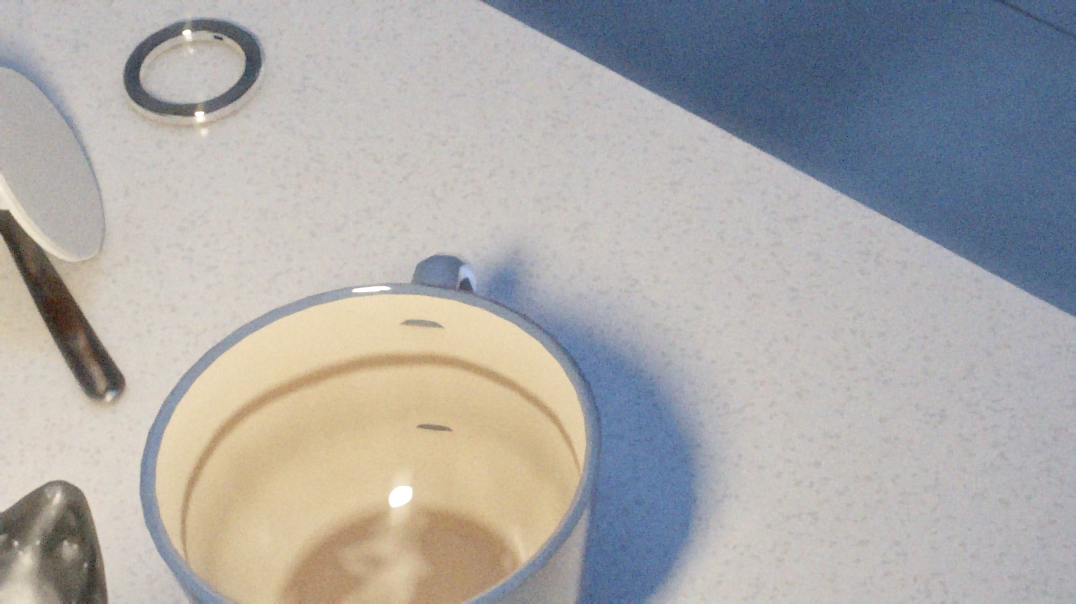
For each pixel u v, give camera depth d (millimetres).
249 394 636
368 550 654
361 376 647
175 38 777
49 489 533
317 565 652
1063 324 693
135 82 766
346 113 758
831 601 646
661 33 2095
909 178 1984
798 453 673
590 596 651
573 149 743
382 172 743
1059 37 2063
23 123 715
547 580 589
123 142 757
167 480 613
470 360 640
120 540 672
